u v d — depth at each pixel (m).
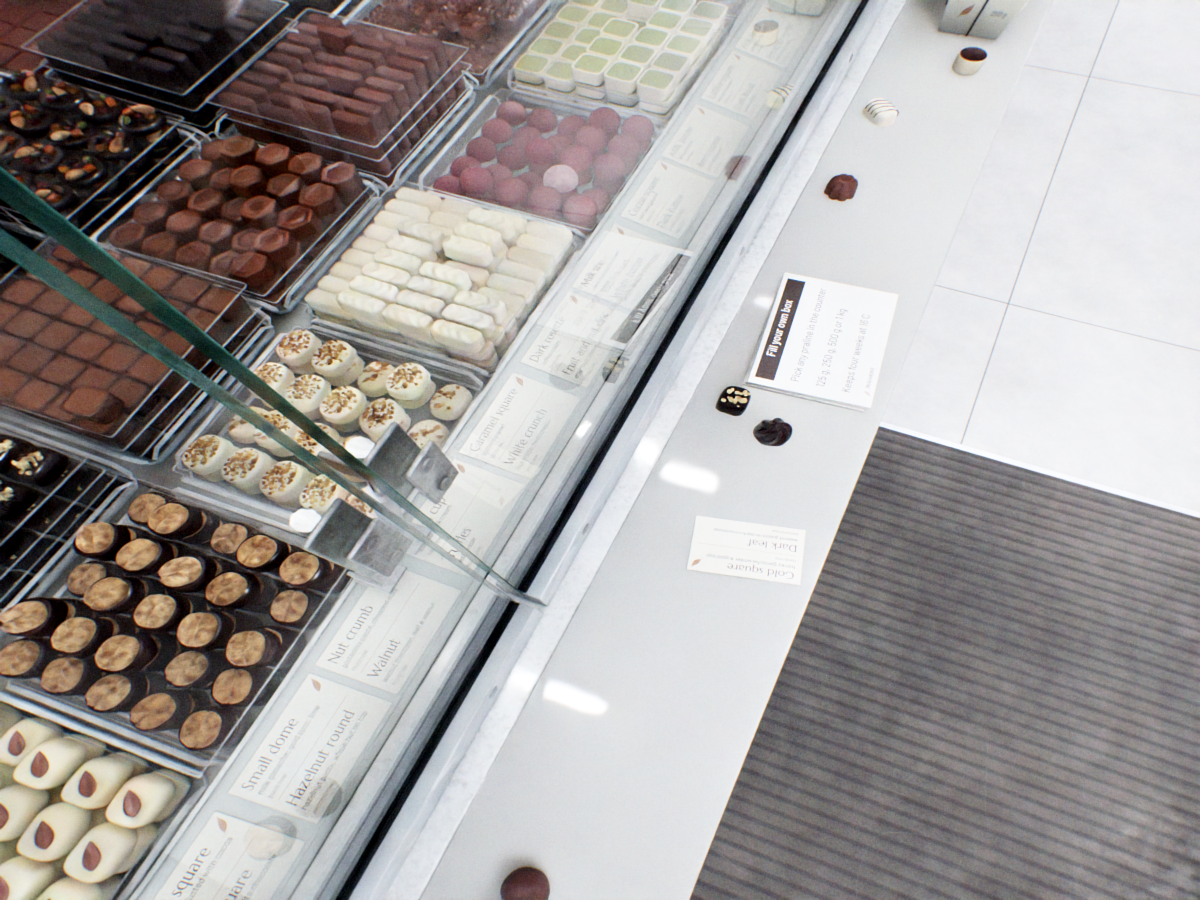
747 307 0.632
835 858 1.028
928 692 1.129
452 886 0.437
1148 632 1.169
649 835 0.449
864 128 0.732
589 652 0.500
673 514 0.545
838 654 1.156
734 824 1.048
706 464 0.564
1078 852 1.031
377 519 0.198
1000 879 1.017
